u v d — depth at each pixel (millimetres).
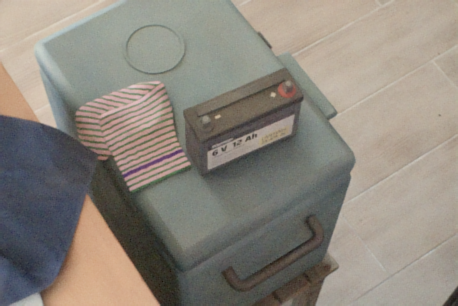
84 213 836
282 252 1310
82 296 800
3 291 781
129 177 1136
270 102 1077
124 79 1203
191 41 1234
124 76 1205
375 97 2023
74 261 815
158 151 1153
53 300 798
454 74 2058
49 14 2094
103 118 1164
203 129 1054
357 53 2075
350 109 2007
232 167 1149
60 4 2108
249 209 1124
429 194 1919
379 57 2072
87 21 1243
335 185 1209
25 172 851
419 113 2008
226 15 1256
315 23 2109
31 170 851
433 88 2039
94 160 886
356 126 1988
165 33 1238
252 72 1215
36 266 809
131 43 1229
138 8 1256
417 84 2042
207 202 1126
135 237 1294
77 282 806
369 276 1831
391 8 2136
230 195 1131
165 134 1160
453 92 2036
